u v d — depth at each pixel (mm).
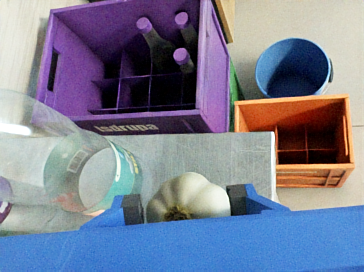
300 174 1063
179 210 187
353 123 1261
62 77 938
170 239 142
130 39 1012
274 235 138
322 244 131
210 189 185
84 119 793
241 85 1422
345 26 1365
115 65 1169
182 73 984
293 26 1427
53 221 520
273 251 130
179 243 139
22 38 905
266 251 130
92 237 148
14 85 876
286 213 153
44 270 132
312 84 1337
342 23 1372
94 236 149
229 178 462
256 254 129
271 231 141
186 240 140
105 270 129
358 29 1347
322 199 1223
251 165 459
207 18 805
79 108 1007
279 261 125
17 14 890
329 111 1066
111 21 933
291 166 955
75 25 960
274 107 1055
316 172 1021
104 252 138
